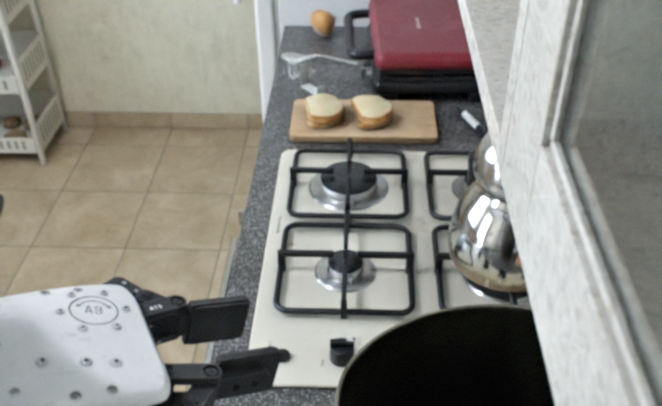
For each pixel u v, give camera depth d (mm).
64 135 3232
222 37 3014
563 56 329
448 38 1642
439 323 741
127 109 3234
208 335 479
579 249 297
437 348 761
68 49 3067
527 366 772
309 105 1544
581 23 314
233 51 3050
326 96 1574
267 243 1264
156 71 3117
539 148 359
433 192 1378
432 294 1166
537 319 356
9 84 2822
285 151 1486
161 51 3060
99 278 2520
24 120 3203
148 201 2859
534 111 370
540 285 352
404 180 1372
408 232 1260
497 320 749
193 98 3190
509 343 764
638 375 241
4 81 2814
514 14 609
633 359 246
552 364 328
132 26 2996
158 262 2584
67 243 2664
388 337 715
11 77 2804
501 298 1155
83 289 439
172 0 2924
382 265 1219
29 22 2999
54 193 2900
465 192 1131
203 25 2984
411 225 1301
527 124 384
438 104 1647
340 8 1962
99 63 3102
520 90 403
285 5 1962
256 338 1094
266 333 1102
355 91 1693
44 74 3141
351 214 1299
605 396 257
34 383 368
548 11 345
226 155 3109
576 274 294
